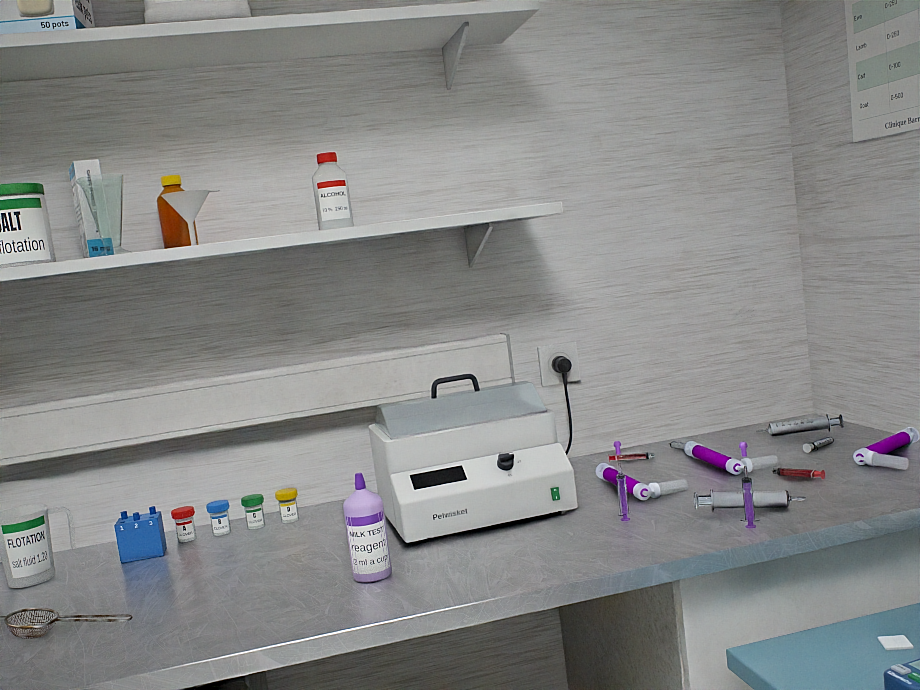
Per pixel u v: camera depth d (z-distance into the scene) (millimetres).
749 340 1984
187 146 1689
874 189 1733
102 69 1605
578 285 1884
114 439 1656
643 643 1480
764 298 1984
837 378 1931
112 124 1657
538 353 1869
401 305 1804
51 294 1657
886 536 1384
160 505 1730
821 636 1284
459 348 1789
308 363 1746
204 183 1701
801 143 1933
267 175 1726
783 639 1289
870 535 1331
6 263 1438
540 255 1861
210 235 1711
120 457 1707
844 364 1901
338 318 1778
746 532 1334
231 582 1400
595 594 1239
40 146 1633
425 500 1455
